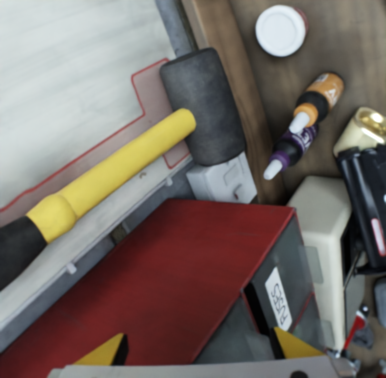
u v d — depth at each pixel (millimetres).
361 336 680
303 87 478
